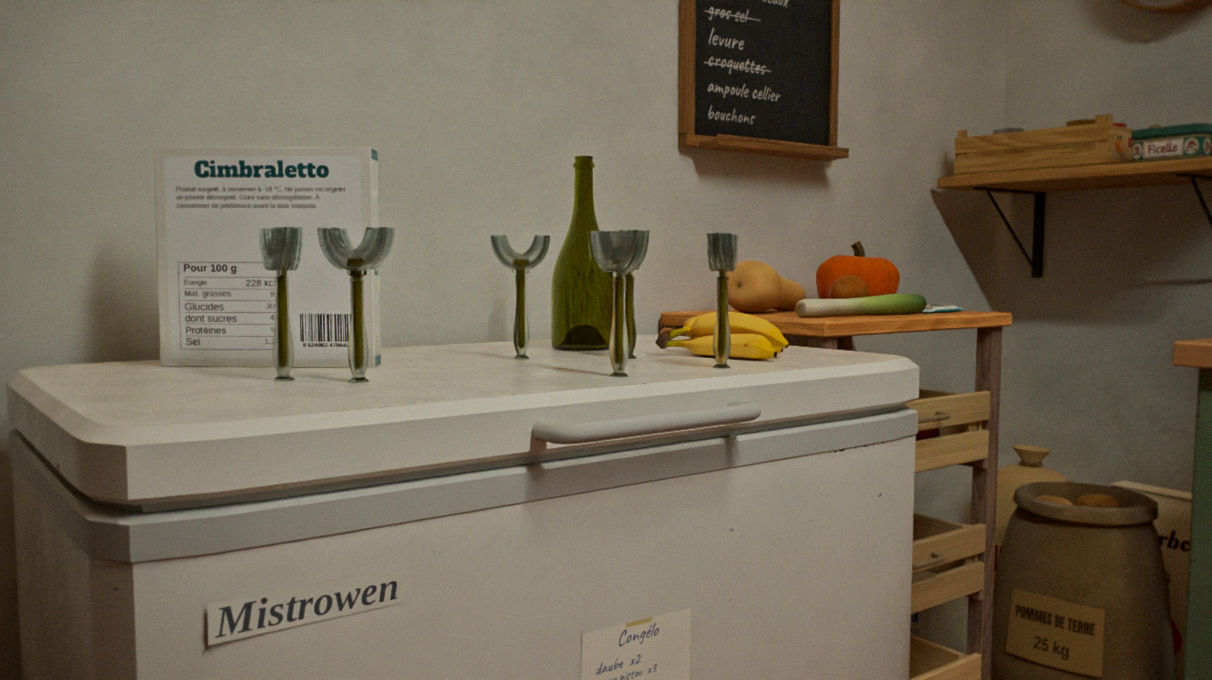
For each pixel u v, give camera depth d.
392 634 0.893
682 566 1.102
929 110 2.412
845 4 2.204
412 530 0.899
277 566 0.826
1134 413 2.376
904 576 1.367
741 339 1.324
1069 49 2.460
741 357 1.332
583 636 1.024
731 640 1.157
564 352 1.435
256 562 0.816
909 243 2.399
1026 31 2.547
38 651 1.049
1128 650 1.940
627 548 1.052
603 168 1.833
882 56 2.292
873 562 1.309
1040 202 2.522
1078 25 2.440
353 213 1.198
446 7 1.621
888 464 1.316
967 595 1.968
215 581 0.798
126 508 0.794
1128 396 2.386
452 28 1.630
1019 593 2.060
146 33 1.354
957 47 2.463
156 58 1.364
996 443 1.942
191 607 0.792
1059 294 2.510
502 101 1.696
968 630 1.981
